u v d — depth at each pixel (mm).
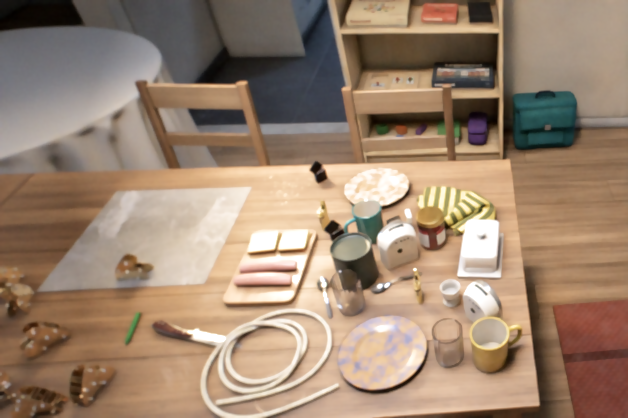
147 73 2116
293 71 3844
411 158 3008
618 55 3077
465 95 2760
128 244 1402
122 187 1585
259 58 3990
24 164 1711
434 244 1410
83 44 2305
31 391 1028
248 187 1602
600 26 2952
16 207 1502
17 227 1440
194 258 1371
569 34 2965
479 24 2582
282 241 1388
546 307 2244
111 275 1318
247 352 1163
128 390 1085
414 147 1985
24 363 1125
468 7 2635
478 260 1325
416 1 2748
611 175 2987
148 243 1407
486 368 1130
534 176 2956
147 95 1844
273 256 1365
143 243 1406
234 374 1109
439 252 1418
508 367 1155
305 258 1363
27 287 1241
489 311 1161
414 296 1299
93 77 2078
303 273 1335
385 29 2499
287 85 3679
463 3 2777
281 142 3136
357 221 1379
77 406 1055
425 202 1534
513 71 3081
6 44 2281
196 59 3536
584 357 2051
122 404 1061
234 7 3751
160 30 3139
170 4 3254
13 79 2045
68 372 1112
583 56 3060
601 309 2235
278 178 1643
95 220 1469
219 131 3204
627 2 2877
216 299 1272
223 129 3222
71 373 1041
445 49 2932
